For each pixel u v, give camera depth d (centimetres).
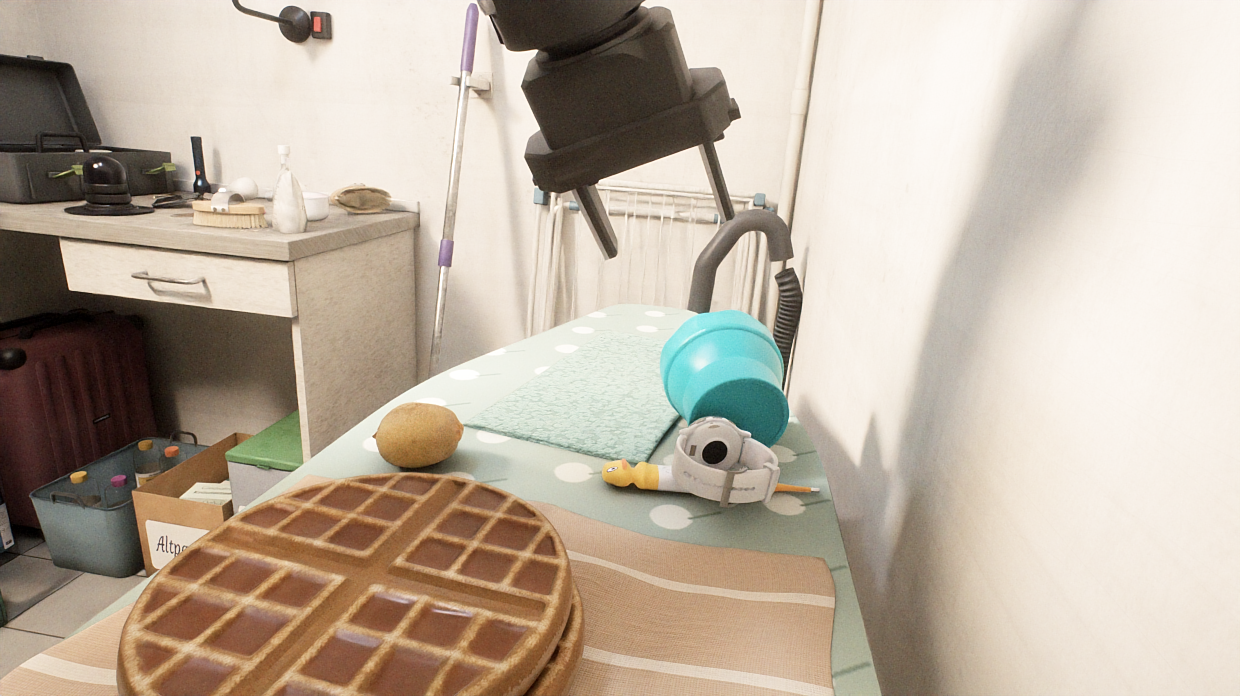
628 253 164.0
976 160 38.3
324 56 163.1
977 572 31.6
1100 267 24.3
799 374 107.7
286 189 126.0
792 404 112.3
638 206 160.2
